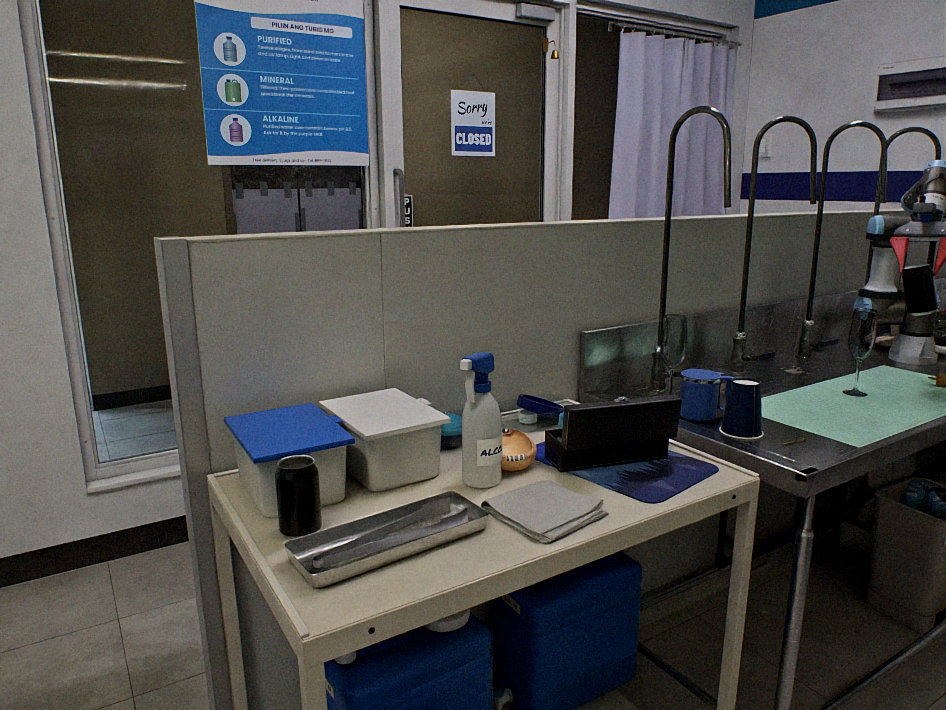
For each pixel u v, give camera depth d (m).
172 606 2.190
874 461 1.340
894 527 2.046
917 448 1.433
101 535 2.427
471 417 1.195
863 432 1.444
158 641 2.018
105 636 2.039
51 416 2.268
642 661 1.926
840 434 1.433
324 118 2.509
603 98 5.721
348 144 2.577
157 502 2.510
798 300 2.138
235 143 2.362
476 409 1.192
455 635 1.401
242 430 1.181
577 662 1.597
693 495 1.188
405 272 1.421
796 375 1.886
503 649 1.628
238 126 2.356
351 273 1.358
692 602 2.190
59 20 3.646
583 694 1.629
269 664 1.433
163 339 4.259
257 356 1.290
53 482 2.310
